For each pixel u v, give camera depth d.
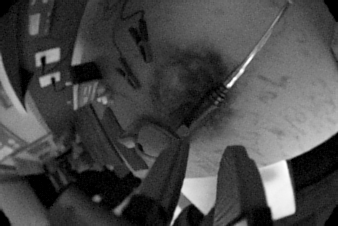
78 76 0.286
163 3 0.151
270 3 0.065
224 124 0.177
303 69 0.076
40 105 0.438
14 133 0.310
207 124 0.195
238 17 0.105
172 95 0.216
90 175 2.021
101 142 0.594
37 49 0.199
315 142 0.079
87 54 0.372
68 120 0.905
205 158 0.224
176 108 0.221
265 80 0.119
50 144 0.919
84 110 0.605
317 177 0.406
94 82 0.331
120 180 2.419
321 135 0.069
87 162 1.000
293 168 0.675
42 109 0.479
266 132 0.138
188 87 0.192
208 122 0.193
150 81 0.233
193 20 0.141
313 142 0.082
